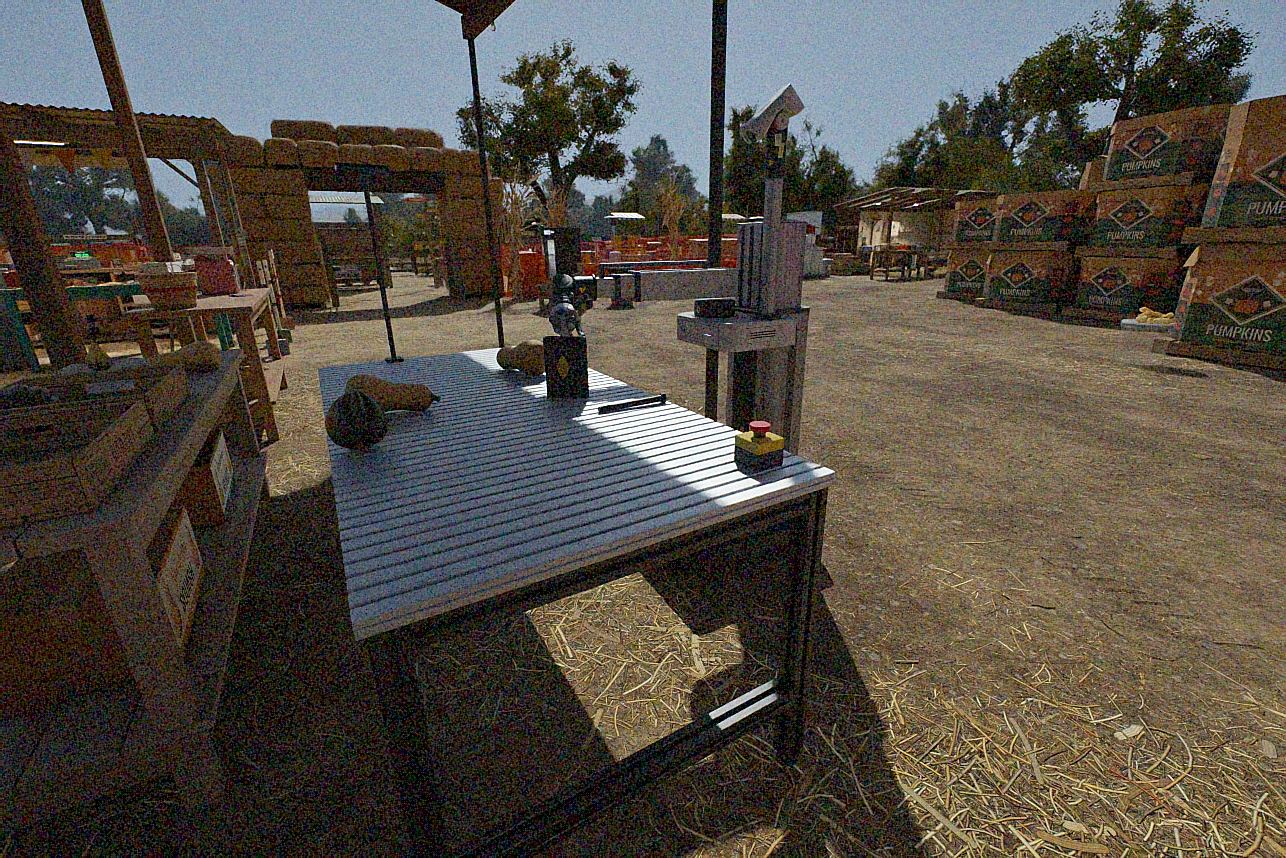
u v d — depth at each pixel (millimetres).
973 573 1945
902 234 21364
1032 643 1607
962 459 2939
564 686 1481
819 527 1060
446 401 1545
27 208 2187
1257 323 4743
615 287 1754
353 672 1542
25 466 903
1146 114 36118
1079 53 37429
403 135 11237
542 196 42422
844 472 2802
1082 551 2068
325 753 1297
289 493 2674
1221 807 1140
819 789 1192
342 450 1184
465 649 1622
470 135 40434
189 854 1086
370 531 845
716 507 902
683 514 881
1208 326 5055
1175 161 6520
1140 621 1687
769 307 1789
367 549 795
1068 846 1072
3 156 2119
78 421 1238
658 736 1326
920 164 40720
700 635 1663
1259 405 3759
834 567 1995
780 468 1060
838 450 3094
